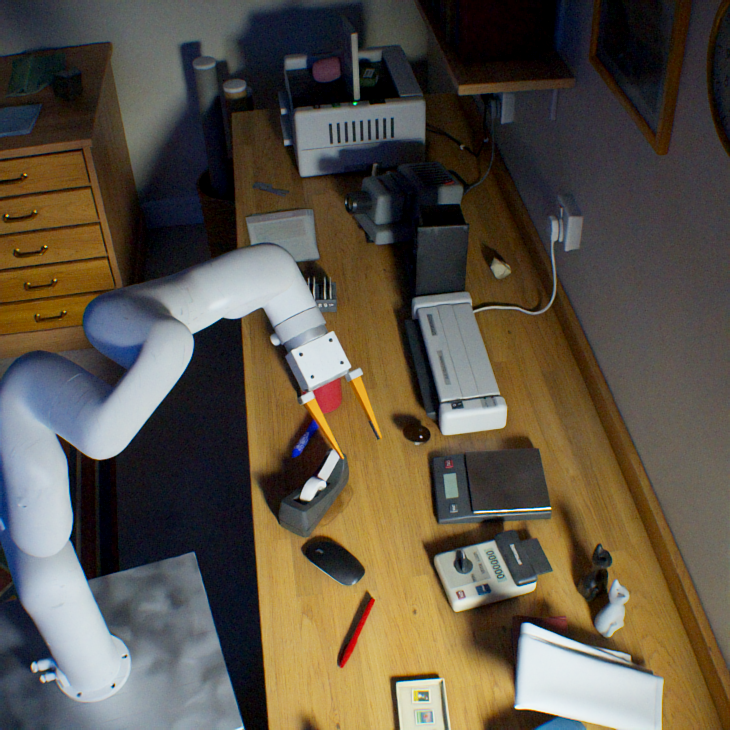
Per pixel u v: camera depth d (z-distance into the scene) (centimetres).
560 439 181.5
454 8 180.6
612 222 170.3
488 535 165.5
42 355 113.3
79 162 270.7
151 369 110.7
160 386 112.9
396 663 147.6
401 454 180.0
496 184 247.5
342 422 186.4
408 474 176.3
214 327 325.8
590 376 188.0
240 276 127.3
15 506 114.8
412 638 150.9
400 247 228.0
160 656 148.2
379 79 257.5
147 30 316.9
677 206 140.5
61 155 268.2
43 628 130.2
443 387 183.6
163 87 332.5
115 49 319.8
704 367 137.8
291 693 144.1
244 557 255.6
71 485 274.8
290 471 177.6
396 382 194.2
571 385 192.1
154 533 262.0
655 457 162.1
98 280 300.2
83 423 107.5
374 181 221.7
